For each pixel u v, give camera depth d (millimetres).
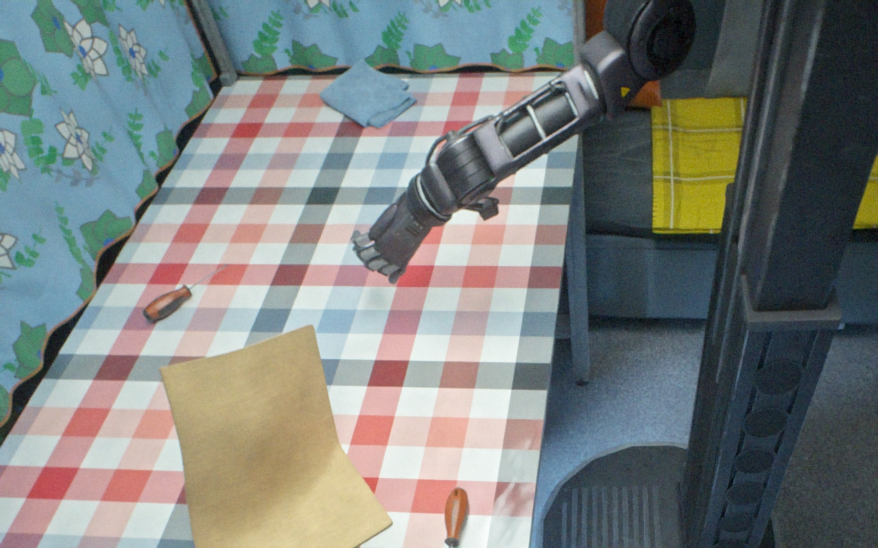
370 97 1284
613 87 813
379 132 1273
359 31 1330
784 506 1767
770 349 832
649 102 1897
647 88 1877
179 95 1288
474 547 812
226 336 1015
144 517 857
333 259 1094
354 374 964
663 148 1801
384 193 1176
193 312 1046
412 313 1021
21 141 973
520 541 813
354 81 1314
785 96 649
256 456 769
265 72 1396
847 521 1736
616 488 1517
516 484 855
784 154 655
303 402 818
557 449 1896
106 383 978
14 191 936
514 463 871
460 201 866
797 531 1728
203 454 718
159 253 1123
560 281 1045
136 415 944
